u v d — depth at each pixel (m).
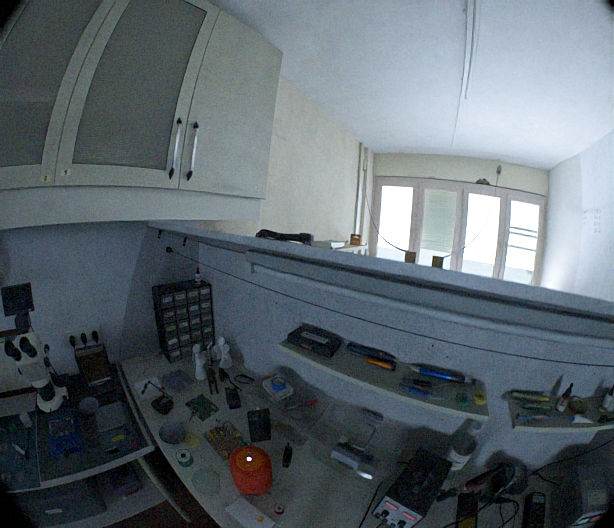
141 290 0.897
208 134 0.828
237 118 0.935
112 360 0.761
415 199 3.110
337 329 0.705
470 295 0.244
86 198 0.463
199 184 0.848
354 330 0.670
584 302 0.122
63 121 0.292
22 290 0.224
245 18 0.813
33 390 0.257
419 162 2.989
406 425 0.578
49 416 0.245
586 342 0.122
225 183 0.963
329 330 0.723
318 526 0.316
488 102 1.207
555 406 0.253
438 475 0.342
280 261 0.412
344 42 1.044
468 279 0.225
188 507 0.594
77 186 0.423
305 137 1.921
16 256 0.295
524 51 0.510
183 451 0.456
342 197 2.724
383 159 3.309
